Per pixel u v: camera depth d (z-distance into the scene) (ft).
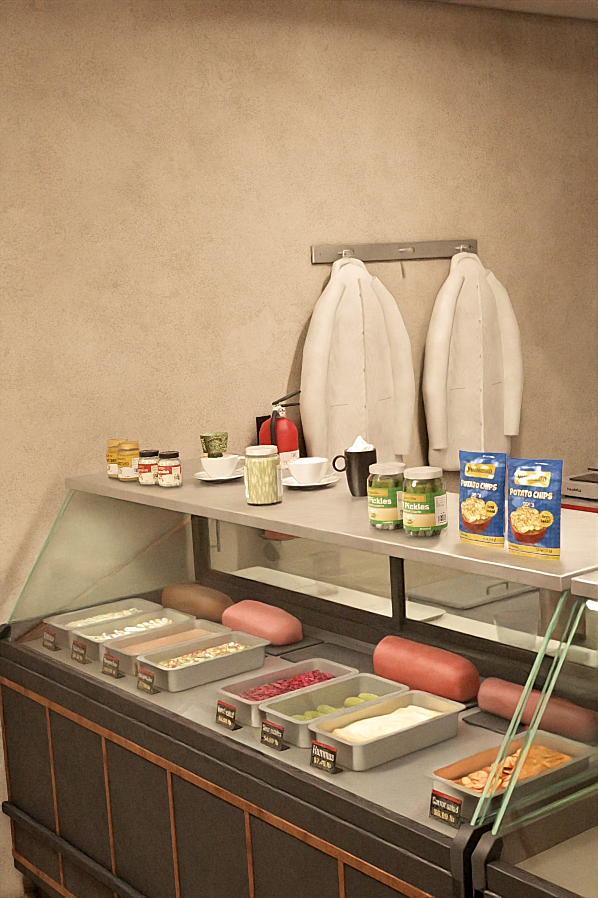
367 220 14.475
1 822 12.179
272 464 9.975
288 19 13.583
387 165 14.602
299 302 13.955
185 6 12.782
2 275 11.777
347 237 14.311
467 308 15.054
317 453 13.830
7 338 11.853
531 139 16.061
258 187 13.501
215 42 13.034
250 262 13.508
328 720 8.723
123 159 12.473
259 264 13.583
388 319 14.284
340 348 13.940
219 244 13.246
